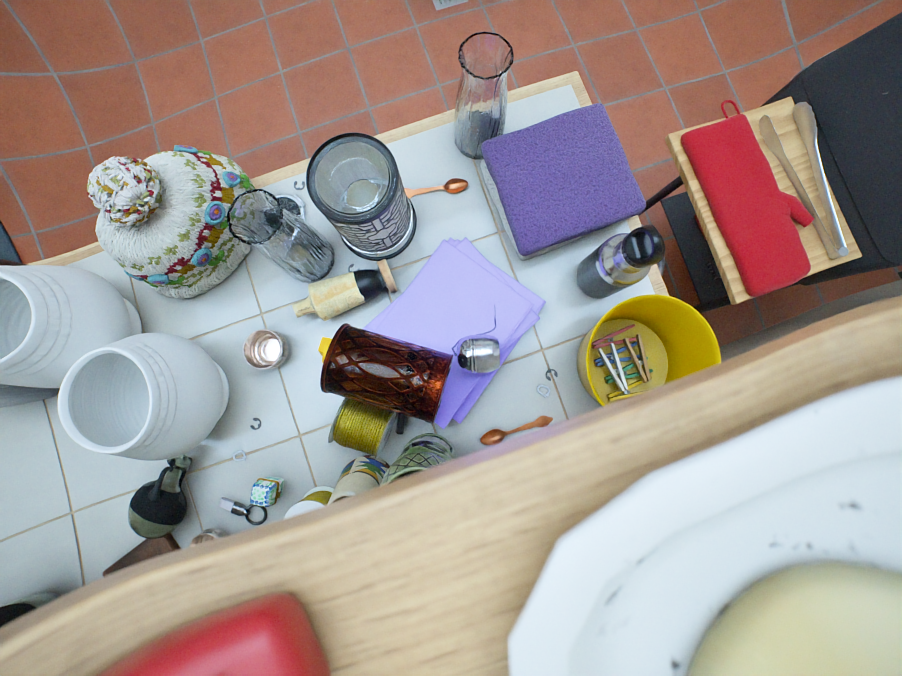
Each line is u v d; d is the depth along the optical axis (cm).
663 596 11.4
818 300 148.3
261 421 71.3
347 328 62.1
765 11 157.4
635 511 9.5
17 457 71.1
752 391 11.9
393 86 155.9
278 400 71.6
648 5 158.1
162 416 53.4
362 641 11.4
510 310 68.8
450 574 11.6
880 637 10.1
